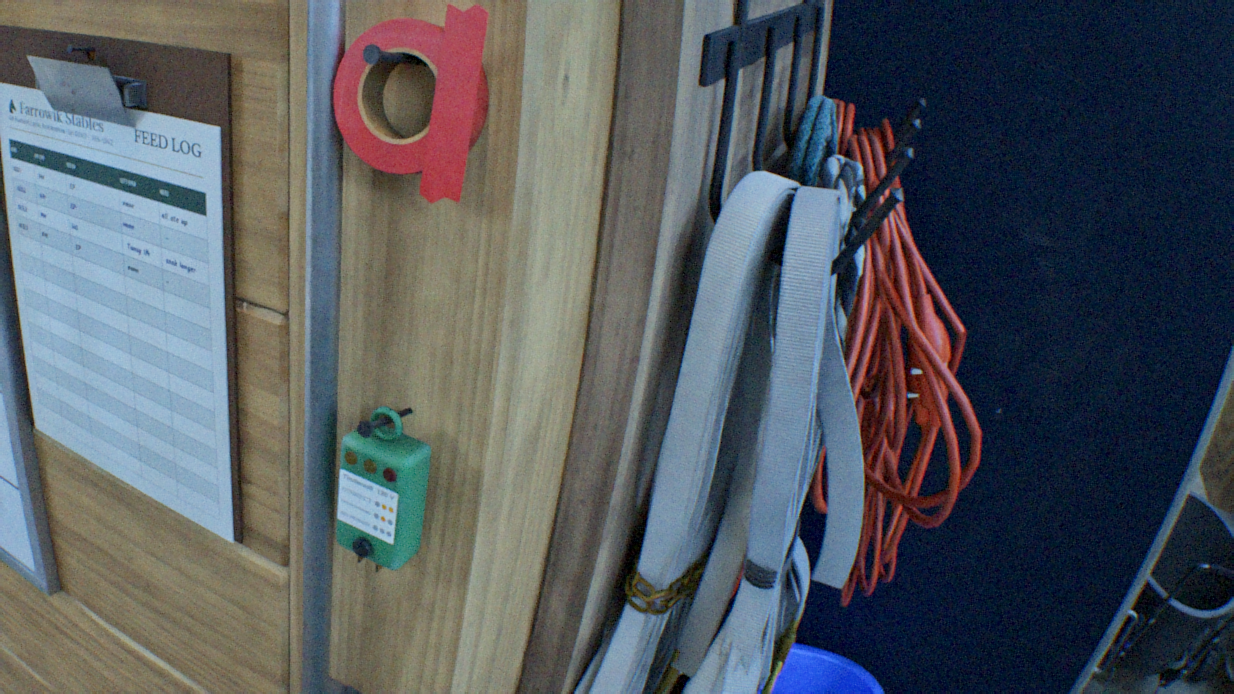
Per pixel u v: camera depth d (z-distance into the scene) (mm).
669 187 464
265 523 610
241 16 486
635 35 447
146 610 753
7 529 847
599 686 604
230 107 506
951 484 538
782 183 479
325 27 417
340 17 417
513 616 578
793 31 638
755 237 466
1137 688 1803
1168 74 586
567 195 451
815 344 447
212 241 544
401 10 423
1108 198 675
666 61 441
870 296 686
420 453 477
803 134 624
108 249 610
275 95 489
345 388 523
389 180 459
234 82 504
